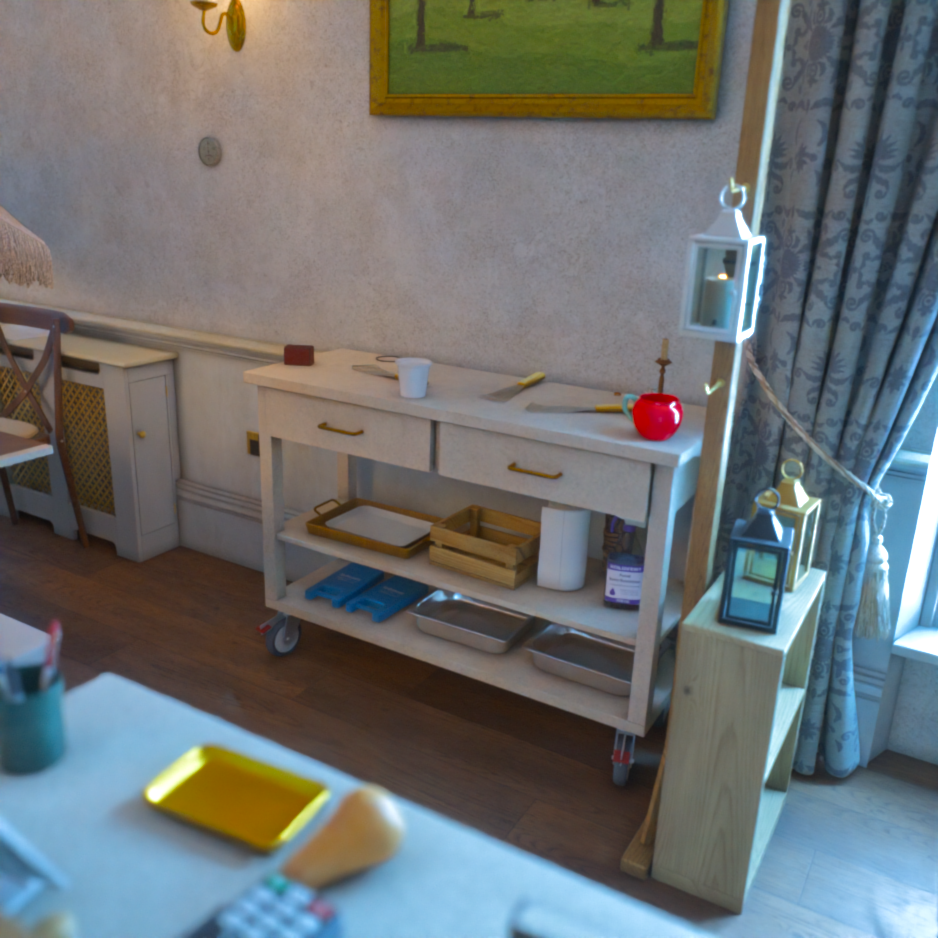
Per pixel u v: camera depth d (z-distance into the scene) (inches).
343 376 97.69
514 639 97.74
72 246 135.12
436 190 101.82
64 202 133.53
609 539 94.68
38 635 88.25
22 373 135.87
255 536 129.58
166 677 103.58
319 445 95.93
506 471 84.96
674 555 98.54
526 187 96.28
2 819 33.77
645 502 78.59
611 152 90.74
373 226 107.29
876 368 77.35
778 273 82.75
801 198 77.71
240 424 126.90
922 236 73.25
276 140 111.23
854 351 77.97
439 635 99.40
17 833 33.11
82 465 138.89
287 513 126.19
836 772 89.28
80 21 122.64
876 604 83.79
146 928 29.29
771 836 81.92
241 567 131.93
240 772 36.68
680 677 70.74
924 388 76.72
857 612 85.15
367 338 111.95
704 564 75.69
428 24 96.12
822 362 79.88
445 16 94.92
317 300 114.37
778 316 82.06
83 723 39.60
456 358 106.17
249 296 119.96
